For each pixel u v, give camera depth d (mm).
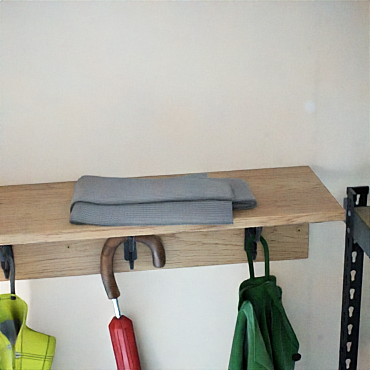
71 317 1548
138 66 1379
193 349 1602
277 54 1395
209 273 1542
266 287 1403
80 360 1586
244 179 1417
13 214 1304
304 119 1444
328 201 1307
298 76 1413
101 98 1394
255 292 1447
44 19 1334
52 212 1306
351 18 1384
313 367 1646
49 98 1385
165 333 1582
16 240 1236
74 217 1249
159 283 1539
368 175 1497
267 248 1440
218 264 1515
